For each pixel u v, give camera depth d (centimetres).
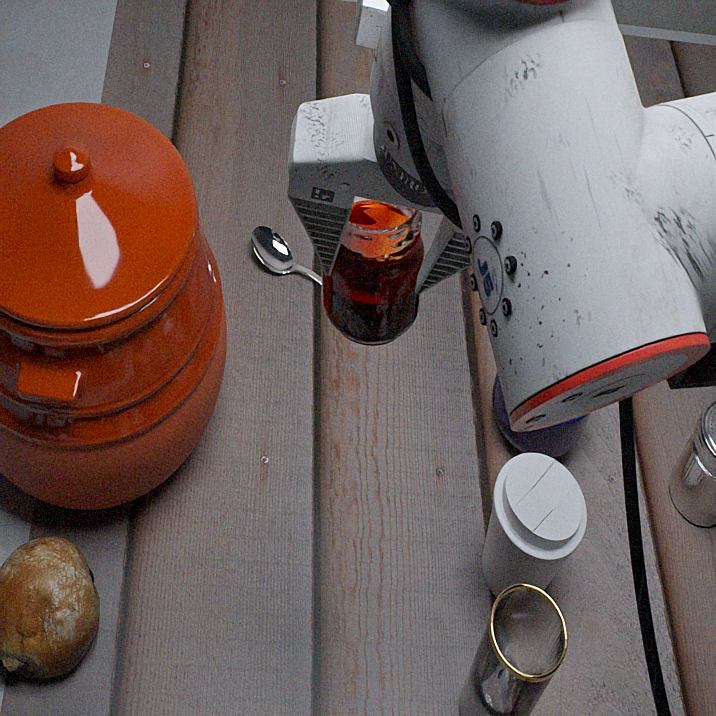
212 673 87.5
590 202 33.9
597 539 99.7
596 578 97.5
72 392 79.2
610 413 107.9
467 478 101.3
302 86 127.7
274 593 92.1
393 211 71.1
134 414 84.1
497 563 91.5
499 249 35.5
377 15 53.0
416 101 42.7
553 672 76.4
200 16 132.0
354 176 52.7
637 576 46.8
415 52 39.4
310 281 111.6
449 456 102.3
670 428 108.0
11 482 94.3
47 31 126.6
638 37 142.7
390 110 45.2
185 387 87.0
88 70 124.0
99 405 82.0
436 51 37.7
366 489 99.0
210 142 120.4
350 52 132.4
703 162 35.4
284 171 119.7
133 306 78.5
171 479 96.6
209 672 87.5
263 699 87.0
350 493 98.6
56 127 86.4
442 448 102.7
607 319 33.2
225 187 117.0
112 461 85.3
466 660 91.4
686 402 110.1
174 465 91.6
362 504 98.1
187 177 86.1
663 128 36.0
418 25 39.1
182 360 85.7
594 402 38.0
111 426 83.5
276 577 93.0
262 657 88.9
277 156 120.8
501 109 35.2
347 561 94.8
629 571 98.4
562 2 35.1
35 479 86.1
